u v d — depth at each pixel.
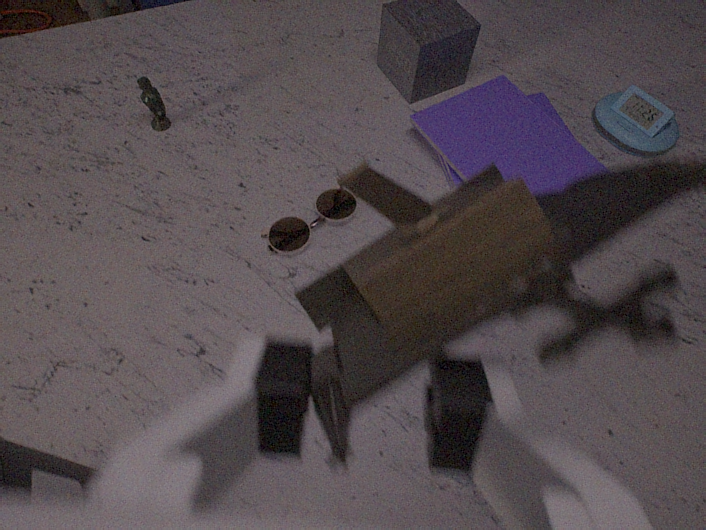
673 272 0.066
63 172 0.665
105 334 0.553
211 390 0.086
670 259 0.625
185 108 0.732
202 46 0.802
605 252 0.627
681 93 0.779
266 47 0.806
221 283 0.589
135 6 1.995
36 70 0.761
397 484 0.485
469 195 0.151
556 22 0.861
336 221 0.639
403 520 0.469
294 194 0.659
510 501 0.085
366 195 0.177
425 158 0.697
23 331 0.552
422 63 0.692
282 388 0.088
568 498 0.070
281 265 0.604
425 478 0.488
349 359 0.115
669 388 0.542
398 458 0.497
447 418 0.089
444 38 0.674
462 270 0.126
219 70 0.775
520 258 0.107
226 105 0.738
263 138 0.707
